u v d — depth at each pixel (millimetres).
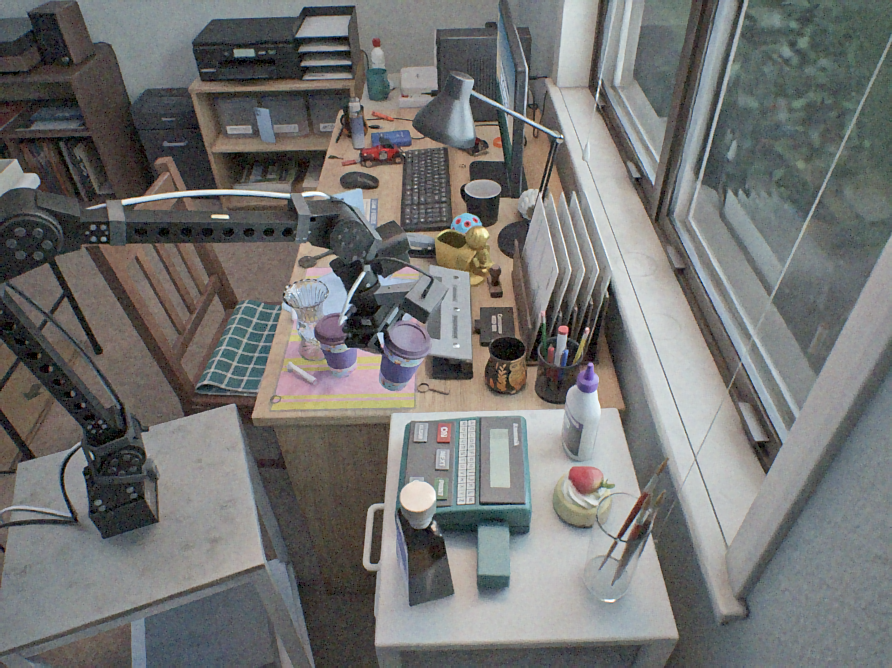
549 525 882
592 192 1434
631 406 1209
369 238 954
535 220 1355
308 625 1635
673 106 1186
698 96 1107
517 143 1476
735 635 769
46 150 2942
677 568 972
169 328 2513
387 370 1090
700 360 1031
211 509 1077
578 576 826
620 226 1328
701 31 1065
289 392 1232
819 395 564
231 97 2894
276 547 1560
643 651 817
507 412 1037
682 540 948
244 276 2760
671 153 1219
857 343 505
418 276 1502
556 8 1913
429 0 2902
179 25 2953
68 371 870
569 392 927
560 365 1138
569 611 792
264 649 1350
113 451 952
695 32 1072
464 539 869
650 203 1364
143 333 1472
